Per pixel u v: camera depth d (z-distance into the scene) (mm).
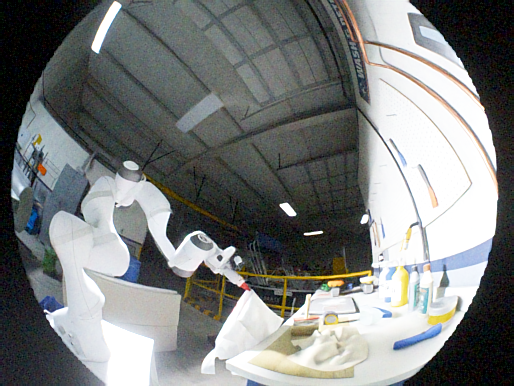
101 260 160
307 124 2643
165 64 1928
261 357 189
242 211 9380
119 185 362
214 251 489
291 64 1570
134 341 153
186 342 853
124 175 360
